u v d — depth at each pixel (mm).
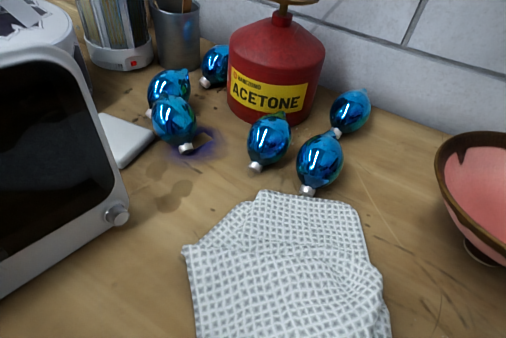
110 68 538
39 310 275
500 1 415
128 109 477
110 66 536
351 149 470
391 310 307
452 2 437
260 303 277
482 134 366
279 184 404
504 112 476
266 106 454
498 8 419
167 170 400
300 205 378
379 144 486
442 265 348
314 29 548
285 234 343
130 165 399
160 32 523
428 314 309
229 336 266
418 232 376
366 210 390
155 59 590
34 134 237
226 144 447
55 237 289
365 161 454
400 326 298
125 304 283
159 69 567
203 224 349
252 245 317
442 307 315
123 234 331
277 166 427
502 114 479
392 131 513
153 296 290
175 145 413
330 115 479
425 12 457
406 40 493
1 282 271
